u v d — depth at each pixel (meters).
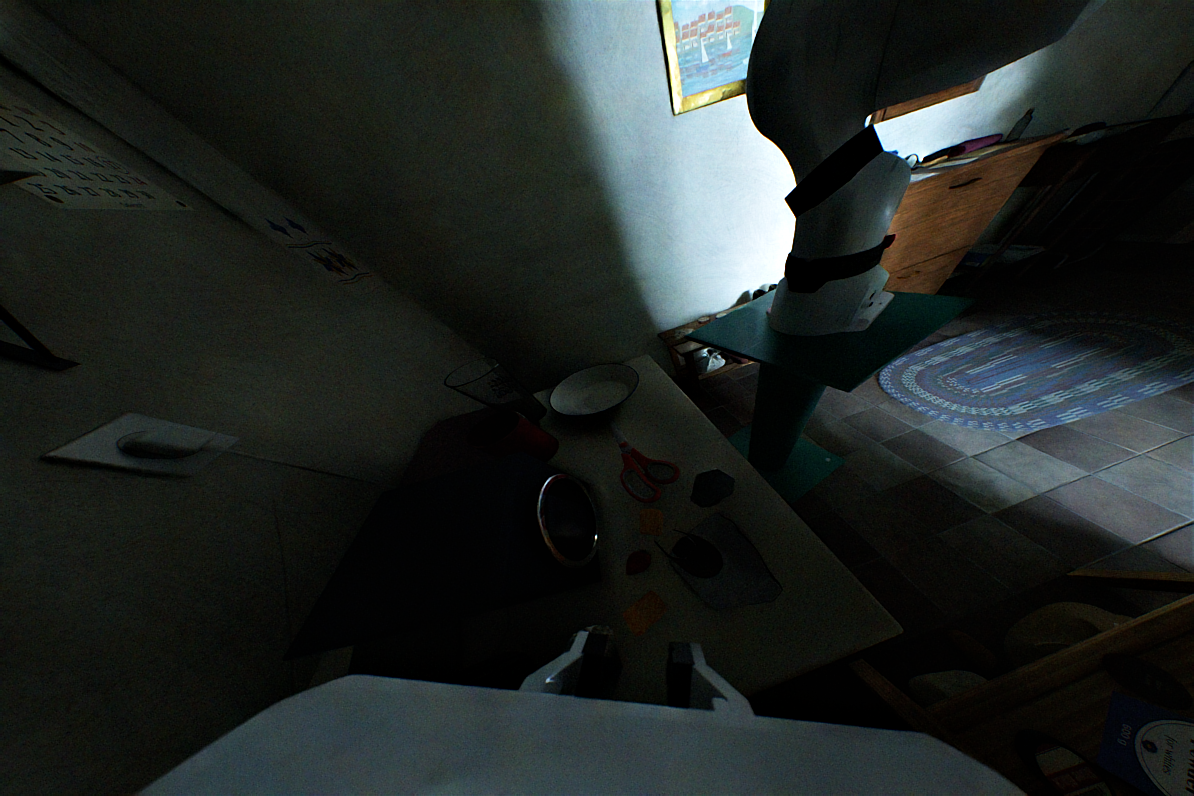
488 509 0.192
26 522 0.219
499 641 0.238
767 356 0.411
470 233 0.845
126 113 0.454
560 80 0.661
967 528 0.808
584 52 0.639
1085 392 1.024
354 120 0.616
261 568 0.313
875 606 0.198
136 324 0.334
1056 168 1.102
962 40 0.181
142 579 0.248
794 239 0.346
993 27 0.173
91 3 0.448
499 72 0.625
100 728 0.202
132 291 0.347
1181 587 0.515
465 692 0.074
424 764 0.056
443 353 0.922
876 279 0.365
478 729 0.064
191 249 0.433
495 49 0.599
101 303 0.319
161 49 0.492
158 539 0.266
